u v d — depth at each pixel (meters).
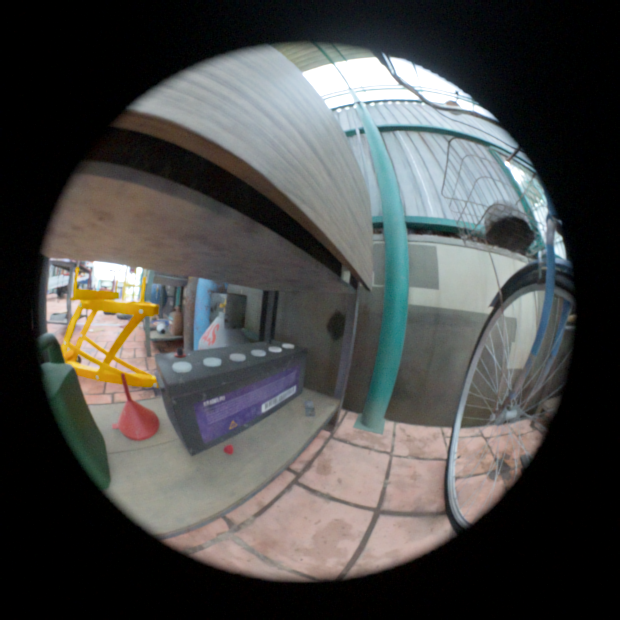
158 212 0.080
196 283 0.994
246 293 1.168
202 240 0.160
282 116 0.074
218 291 0.897
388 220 0.561
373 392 0.576
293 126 0.092
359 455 0.398
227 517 0.103
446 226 0.495
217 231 0.139
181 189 0.071
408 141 0.547
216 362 0.323
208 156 0.055
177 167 0.084
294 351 0.551
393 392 0.613
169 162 0.072
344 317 0.769
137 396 0.397
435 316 0.539
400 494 0.174
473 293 0.429
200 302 0.848
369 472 0.305
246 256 0.230
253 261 0.258
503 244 0.151
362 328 0.719
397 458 0.342
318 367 0.829
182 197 0.074
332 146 0.183
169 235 0.130
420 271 0.578
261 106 0.050
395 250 0.547
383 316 0.597
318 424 0.419
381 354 0.576
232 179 0.153
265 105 0.052
